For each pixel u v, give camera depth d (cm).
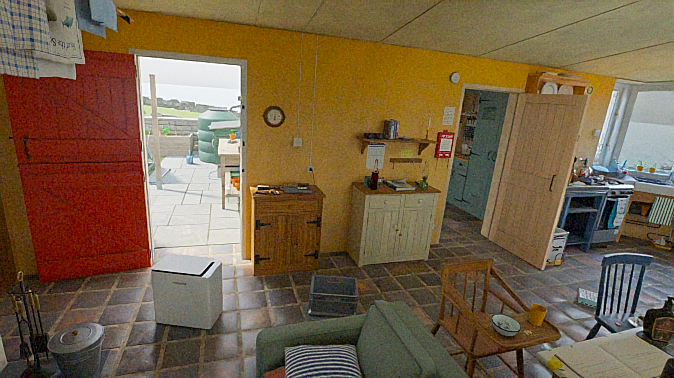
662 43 305.4
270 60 308.4
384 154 372.4
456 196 593.1
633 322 217.8
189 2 248.6
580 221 448.0
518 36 302.7
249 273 328.5
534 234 390.0
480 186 536.5
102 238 297.6
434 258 391.4
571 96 344.1
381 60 341.1
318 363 138.4
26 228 284.8
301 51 313.9
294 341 164.3
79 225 286.4
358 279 333.8
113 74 267.1
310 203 322.1
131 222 305.3
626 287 356.5
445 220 522.6
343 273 342.4
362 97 345.9
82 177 276.2
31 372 195.2
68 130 265.0
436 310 292.7
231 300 284.3
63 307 257.7
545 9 243.3
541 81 410.0
